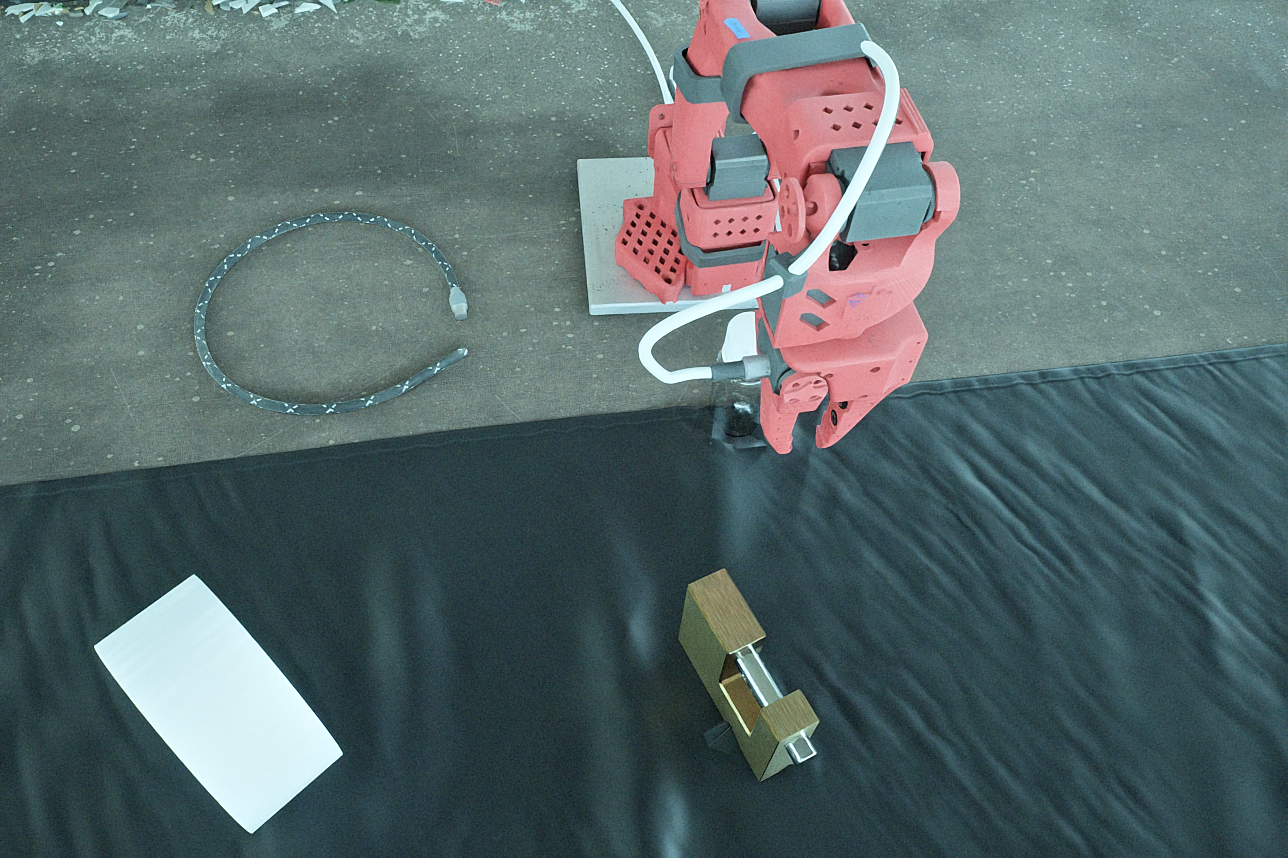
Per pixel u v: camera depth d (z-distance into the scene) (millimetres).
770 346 436
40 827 469
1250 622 557
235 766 405
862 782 498
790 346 421
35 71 783
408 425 609
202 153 738
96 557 549
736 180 559
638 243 676
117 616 530
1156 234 733
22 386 613
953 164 768
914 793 496
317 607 538
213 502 572
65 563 546
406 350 642
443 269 675
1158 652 545
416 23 840
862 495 593
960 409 633
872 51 395
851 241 378
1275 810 499
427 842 473
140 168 726
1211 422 636
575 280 682
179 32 819
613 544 563
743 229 585
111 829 470
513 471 592
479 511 576
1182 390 650
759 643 475
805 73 409
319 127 760
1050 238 726
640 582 553
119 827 471
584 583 550
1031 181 761
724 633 471
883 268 392
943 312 680
